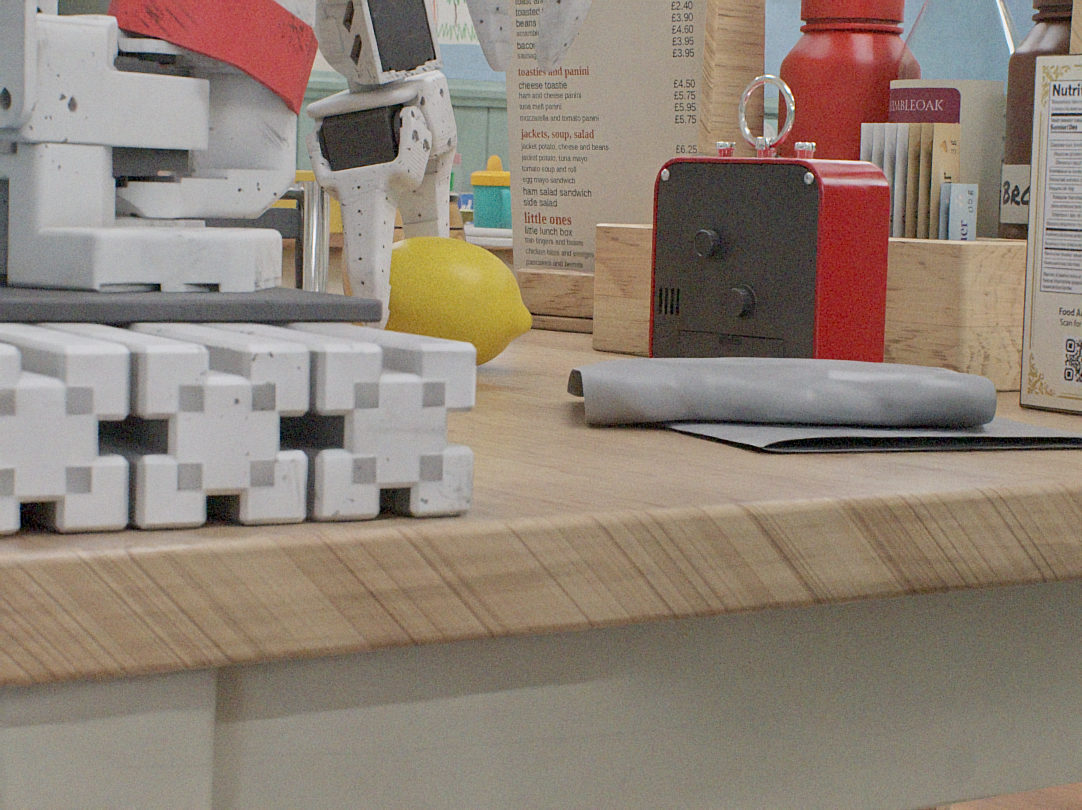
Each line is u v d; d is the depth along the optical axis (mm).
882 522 633
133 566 510
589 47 1288
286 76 709
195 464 534
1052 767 751
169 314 608
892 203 1045
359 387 551
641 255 1124
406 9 982
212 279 649
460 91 5277
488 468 667
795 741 689
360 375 551
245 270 656
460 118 5304
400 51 983
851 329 925
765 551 611
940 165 1021
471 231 3331
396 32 981
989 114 1090
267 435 542
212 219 1723
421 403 559
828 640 692
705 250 947
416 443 560
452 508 566
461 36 5286
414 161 991
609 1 1273
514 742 632
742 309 934
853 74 1146
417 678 613
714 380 782
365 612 544
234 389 537
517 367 1036
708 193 952
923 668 715
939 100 1092
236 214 715
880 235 932
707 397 781
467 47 5299
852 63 1146
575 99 1300
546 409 847
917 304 983
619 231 1137
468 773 624
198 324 614
